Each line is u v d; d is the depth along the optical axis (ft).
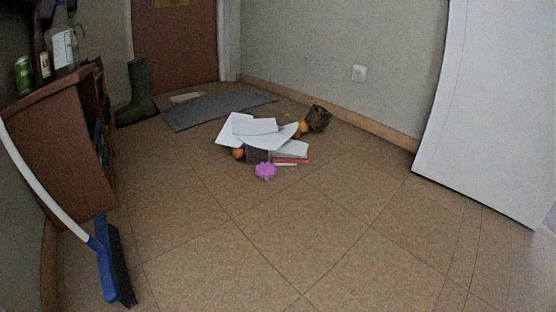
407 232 1.771
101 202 1.703
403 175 2.574
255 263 1.558
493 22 1.129
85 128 1.374
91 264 1.220
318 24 3.699
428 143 2.305
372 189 2.349
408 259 1.506
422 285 1.255
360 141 3.348
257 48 5.396
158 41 4.680
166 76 5.295
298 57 4.421
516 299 0.656
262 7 4.678
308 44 4.080
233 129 2.831
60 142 1.205
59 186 1.281
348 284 1.382
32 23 1.012
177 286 1.295
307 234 1.826
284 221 1.955
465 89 1.729
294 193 2.293
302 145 3.120
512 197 1.519
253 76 5.961
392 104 3.152
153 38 4.543
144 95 3.869
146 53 4.600
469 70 1.609
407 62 2.691
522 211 1.387
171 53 5.097
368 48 3.126
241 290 1.344
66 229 1.408
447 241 1.588
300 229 1.875
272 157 2.780
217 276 1.426
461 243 1.522
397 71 2.881
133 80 3.569
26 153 0.911
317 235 1.815
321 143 3.246
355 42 3.269
